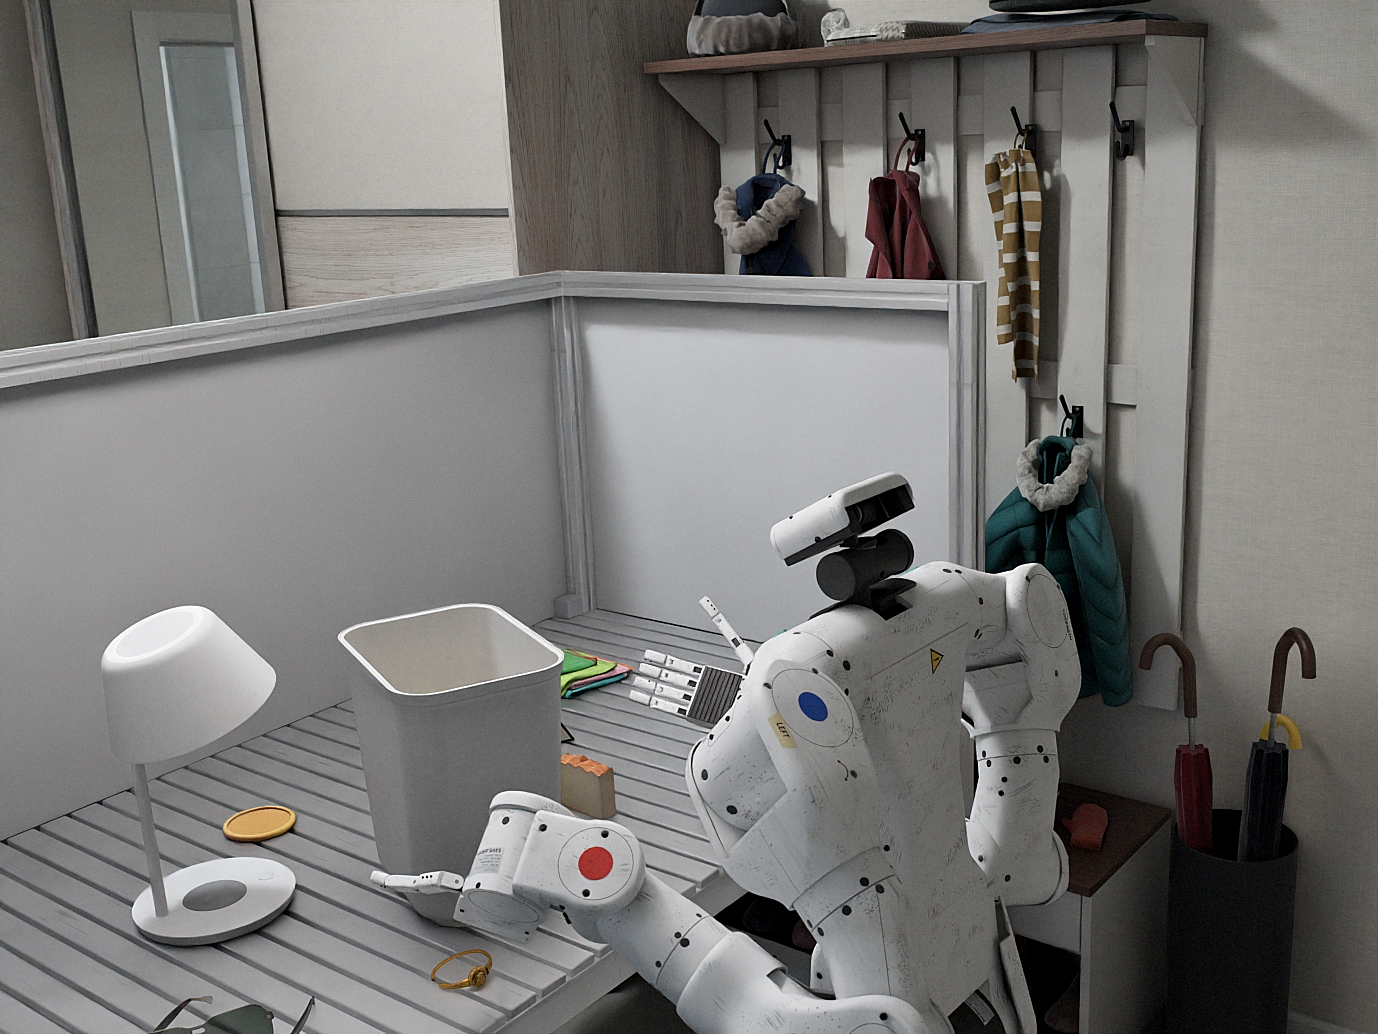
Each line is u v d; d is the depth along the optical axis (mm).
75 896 1822
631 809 1987
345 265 3082
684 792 2034
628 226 2897
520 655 1817
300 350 2271
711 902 1831
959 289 2183
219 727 1640
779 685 1256
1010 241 2624
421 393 2477
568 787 1990
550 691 1677
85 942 1713
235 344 2131
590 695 2401
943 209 2768
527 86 2640
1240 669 2638
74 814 2053
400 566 2486
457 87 2762
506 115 2611
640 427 2672
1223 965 2531
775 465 2505
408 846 1693
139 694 1622
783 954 2698
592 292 2617
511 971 1612
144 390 2069
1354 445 2429
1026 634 1559
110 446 2039
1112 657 2631
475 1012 1539
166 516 2121
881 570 1443
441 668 1901
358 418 2377
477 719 1636
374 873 1480
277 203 3178
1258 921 2499
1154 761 2784
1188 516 2634
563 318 2674
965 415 2216
